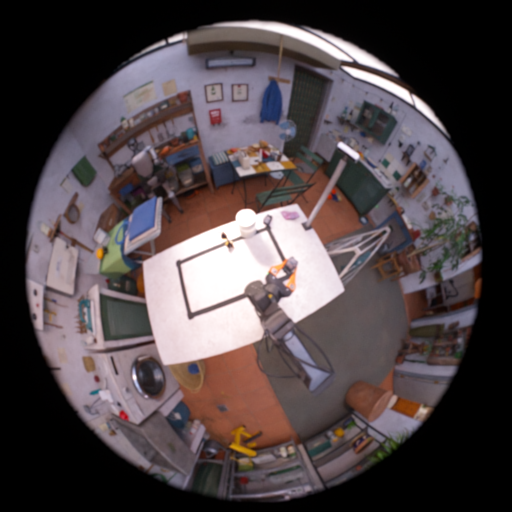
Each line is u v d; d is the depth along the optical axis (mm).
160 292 603
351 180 1665
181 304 590
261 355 1157
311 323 1276
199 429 630
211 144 1474
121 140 598
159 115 672
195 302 599
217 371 1074
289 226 762
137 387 423
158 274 637
